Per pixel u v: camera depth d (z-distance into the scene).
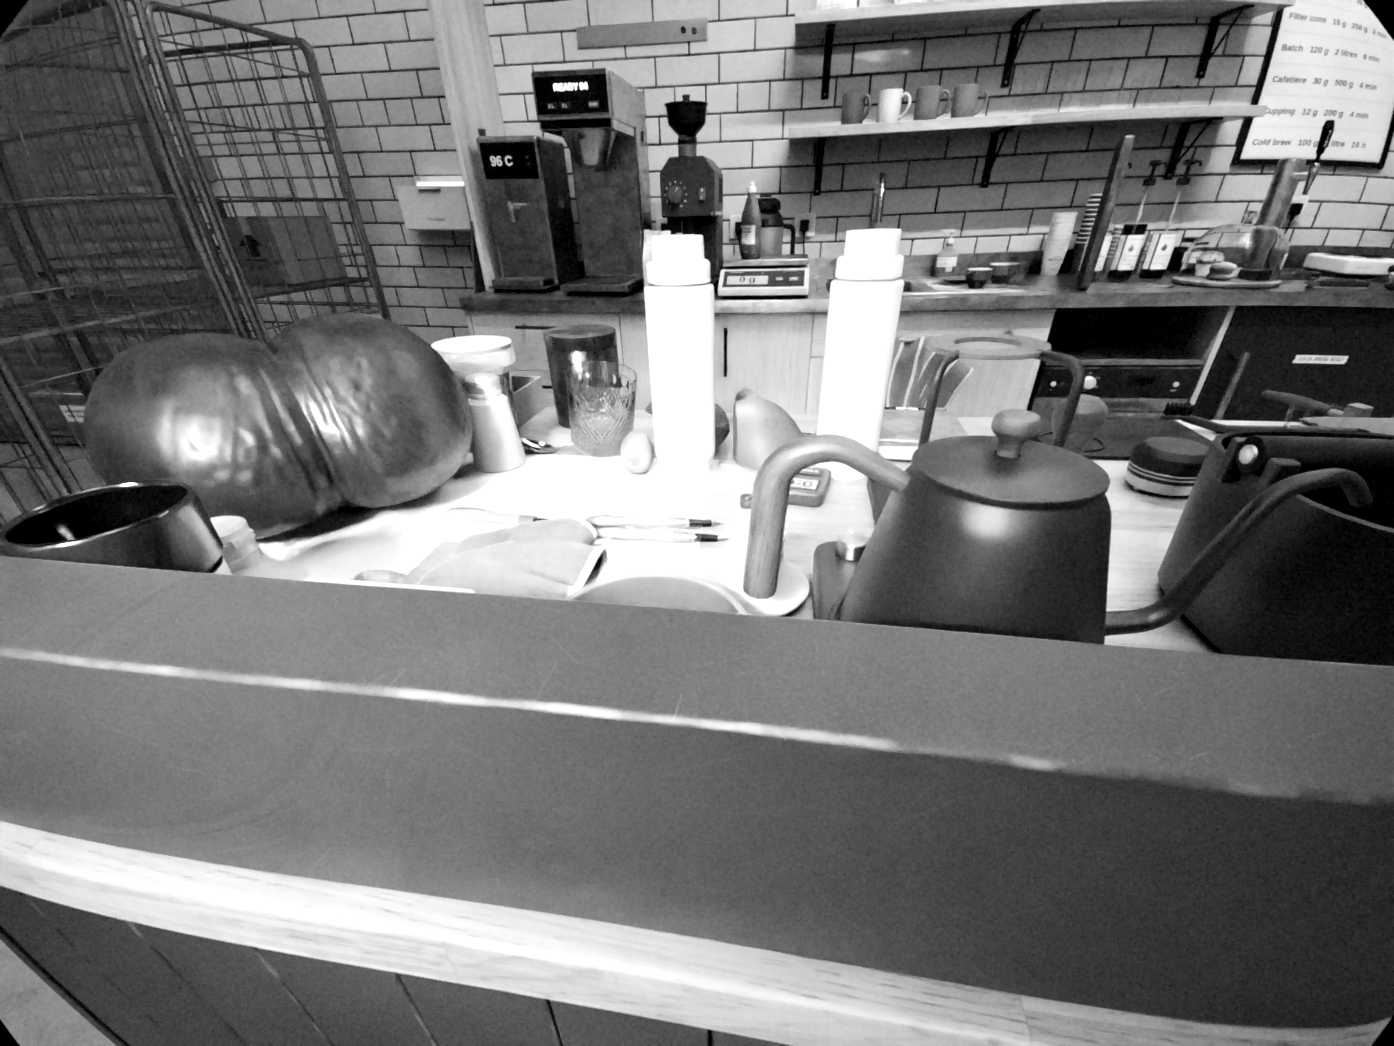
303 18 2.324
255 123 2.542
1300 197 2.103
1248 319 1.794
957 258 2.354
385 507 0.609
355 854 0.252
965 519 0.273
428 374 0.551
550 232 2.226
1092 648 0.206
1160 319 2.115
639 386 2.193
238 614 0.235
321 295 2.878
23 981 1.017
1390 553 0.296
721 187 2.231
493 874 0.243
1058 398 1.975
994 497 0.265
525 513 0.591
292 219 2.271
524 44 2.251
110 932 0.407
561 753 0.197
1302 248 2.173
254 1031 0.464
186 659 0.212
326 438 0.495
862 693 0.188
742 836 0.203
